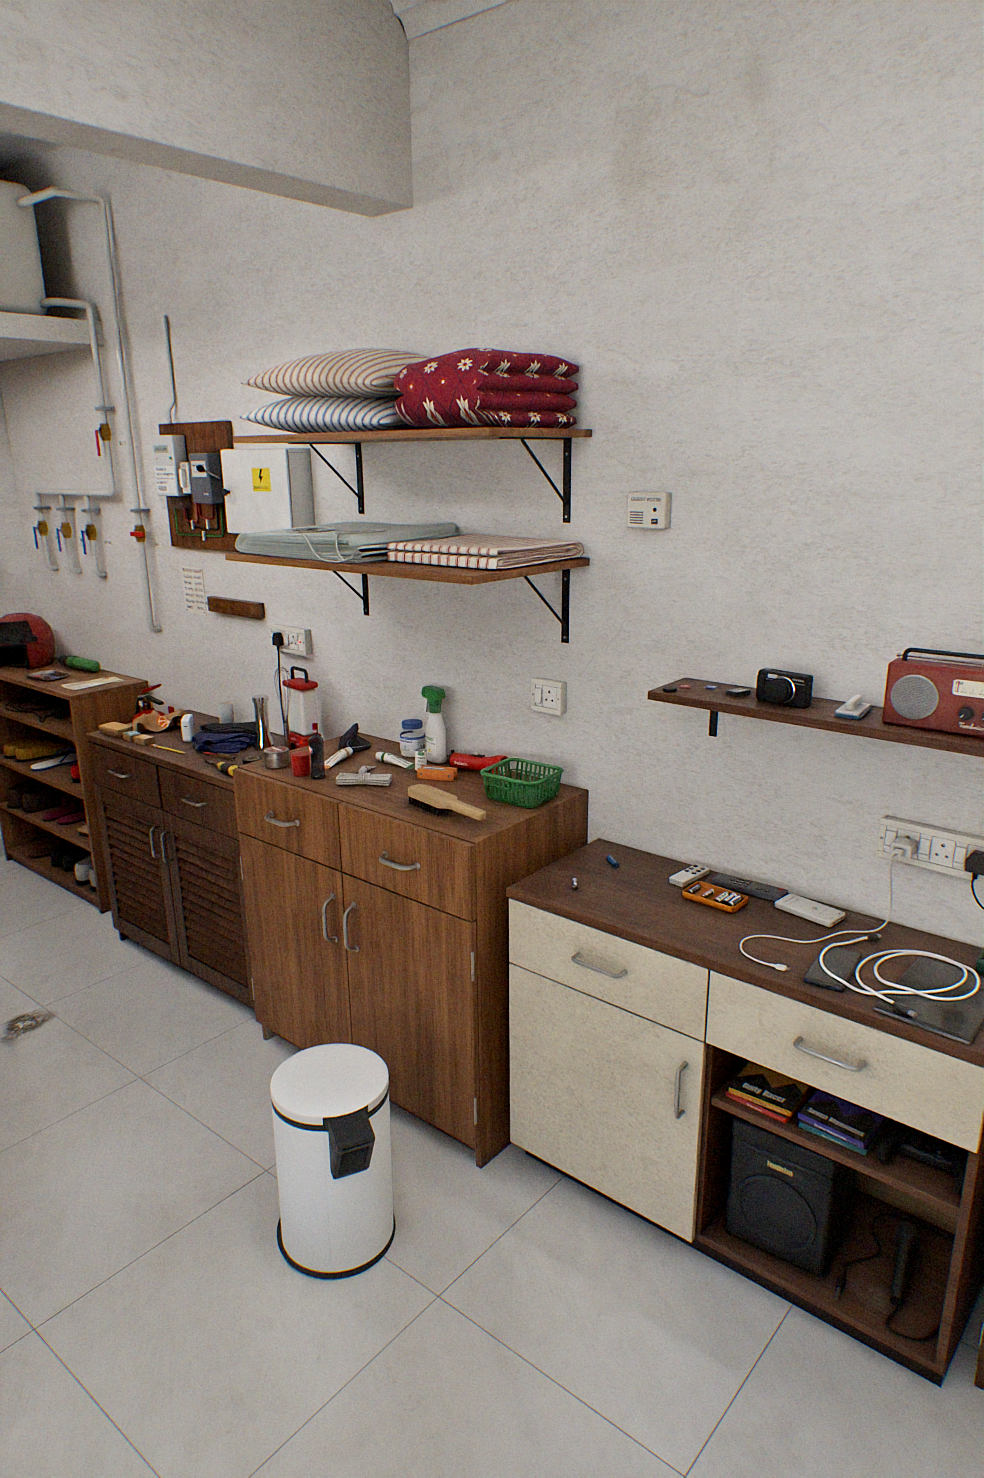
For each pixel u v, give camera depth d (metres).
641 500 2.175
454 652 2.705
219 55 1.973
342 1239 2.095
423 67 2.321
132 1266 2.159
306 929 2.665
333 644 3.037
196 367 3.160
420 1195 2.356
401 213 2.467
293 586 3.099
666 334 2.078
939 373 1.755
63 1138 2.568
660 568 2.220
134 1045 2.971
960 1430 1.777
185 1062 2.884
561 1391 1.860
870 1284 1.984
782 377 1.940
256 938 2.847
